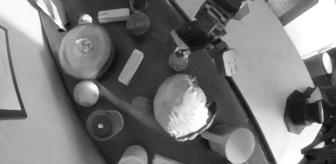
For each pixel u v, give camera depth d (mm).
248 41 570
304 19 935
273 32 592
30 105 263
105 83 474
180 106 317
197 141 463
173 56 455
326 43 854
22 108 218
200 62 505
